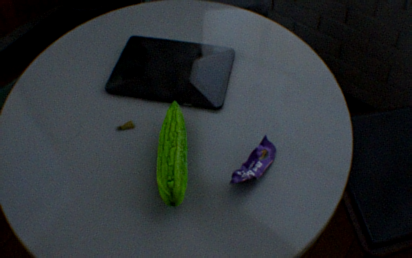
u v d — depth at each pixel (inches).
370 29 65.31
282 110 34.20
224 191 29.40
